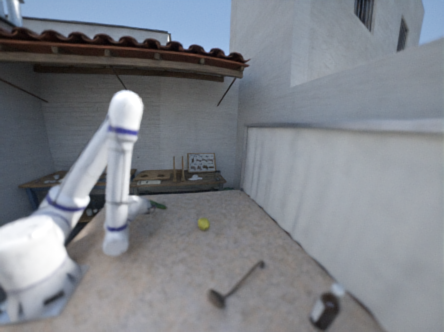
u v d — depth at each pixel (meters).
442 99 0.367
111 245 0.464
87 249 0.570
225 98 2.298
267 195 1.036
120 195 0.477
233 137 2.506
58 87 1.545
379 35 1.643
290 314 0.379
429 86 0.395
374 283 0.359
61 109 1.617
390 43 1.851
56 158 1.734
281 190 0.885
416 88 0.430
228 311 0.395
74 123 1.715
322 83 0.862
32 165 1.416
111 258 0.548
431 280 0.241
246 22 1.862
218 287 0.478
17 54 0.845
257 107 1.775
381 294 0.338
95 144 0.488
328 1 1.115
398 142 0.317
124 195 0.494
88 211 1.802
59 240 0.384
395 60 0.480
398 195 0.318
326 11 1.135
